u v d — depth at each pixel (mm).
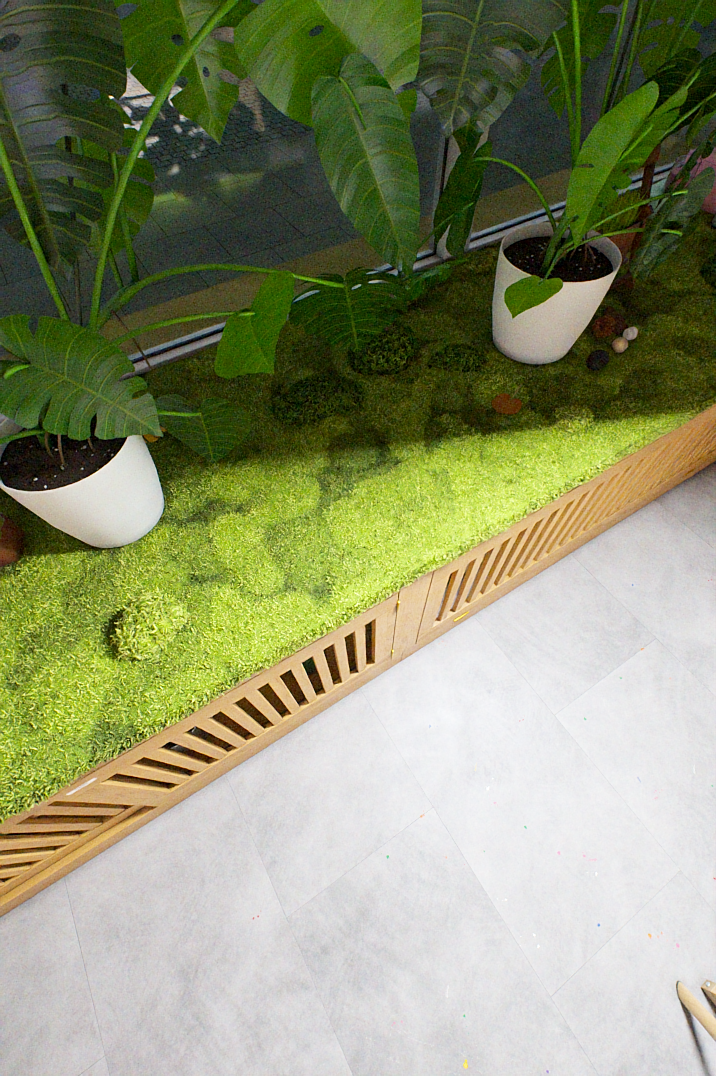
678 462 1529
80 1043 1033
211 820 1254
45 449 807
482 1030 1034
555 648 1491
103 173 576
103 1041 1034
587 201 875
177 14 624
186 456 1051
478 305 1348
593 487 1173
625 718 1376
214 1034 1037
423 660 1477
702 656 1470
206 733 1246
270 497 988
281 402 1085
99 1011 1060
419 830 1235
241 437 877
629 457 1148
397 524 952
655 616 1543
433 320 1308
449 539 926
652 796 1268
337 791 1286
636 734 1352
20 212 536
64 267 602
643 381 1156
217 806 1272
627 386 1148
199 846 1224
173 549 921
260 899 1163
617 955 1097
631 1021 1038
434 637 1478
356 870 1191
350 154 752
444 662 1472
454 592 1206
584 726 1366
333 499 993
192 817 1259
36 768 716
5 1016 1058
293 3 617
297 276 764
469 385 1171
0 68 478
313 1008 1057
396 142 745
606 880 1173
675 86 819
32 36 476
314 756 1334
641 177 1748
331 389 1096
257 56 657
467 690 1425
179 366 1219
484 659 1475
